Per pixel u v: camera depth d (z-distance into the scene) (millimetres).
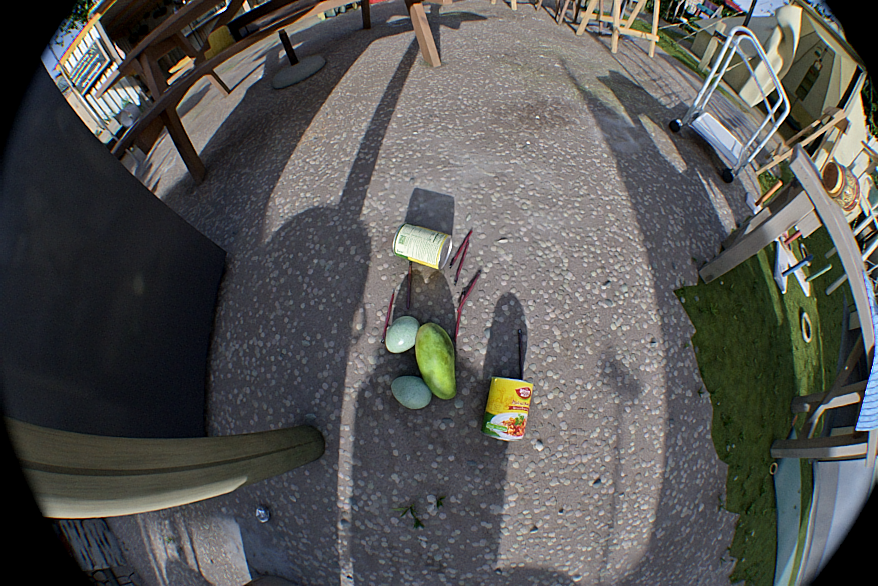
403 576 326
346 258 598
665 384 451
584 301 535
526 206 630
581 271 560
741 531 212
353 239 616
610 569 290
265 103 993
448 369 455
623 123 779
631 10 2634
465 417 463
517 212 624
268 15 389
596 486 383
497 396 414
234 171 781
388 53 1074
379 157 721
